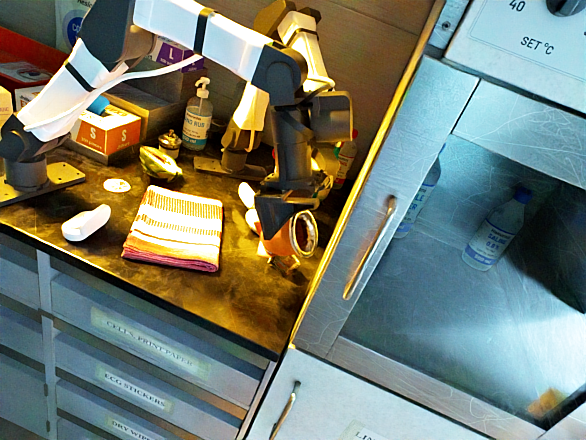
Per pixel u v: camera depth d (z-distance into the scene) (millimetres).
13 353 860
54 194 728
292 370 634
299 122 551
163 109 991
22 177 680
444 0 367
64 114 590
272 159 1188
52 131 625
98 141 850
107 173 842
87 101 581
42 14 1284
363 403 625
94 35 515
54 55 1179
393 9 1008
